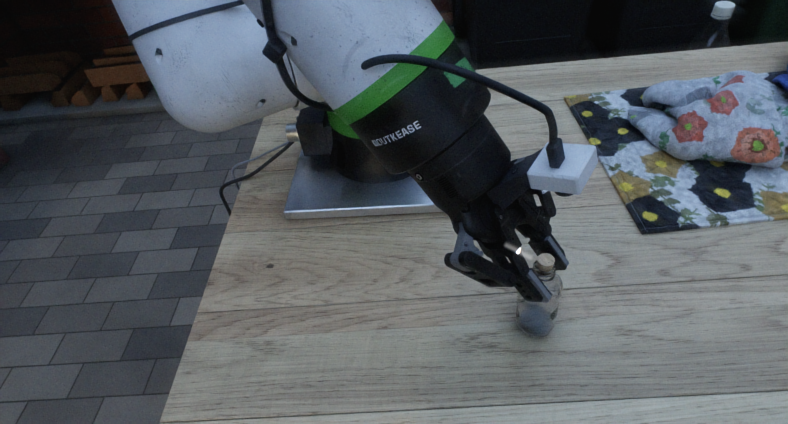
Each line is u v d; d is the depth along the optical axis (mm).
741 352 457
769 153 594
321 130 655
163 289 1530
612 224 586
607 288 522
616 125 717
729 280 514
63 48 2644
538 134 726
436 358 482
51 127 2309
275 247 611
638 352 467
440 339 497
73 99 2330
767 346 459
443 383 463
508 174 372
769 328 472
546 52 2107
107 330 1437
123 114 2328
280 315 536
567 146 338
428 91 323
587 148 329
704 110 613
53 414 1262
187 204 1813
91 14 2517
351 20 300
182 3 446
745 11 2146
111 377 1324
